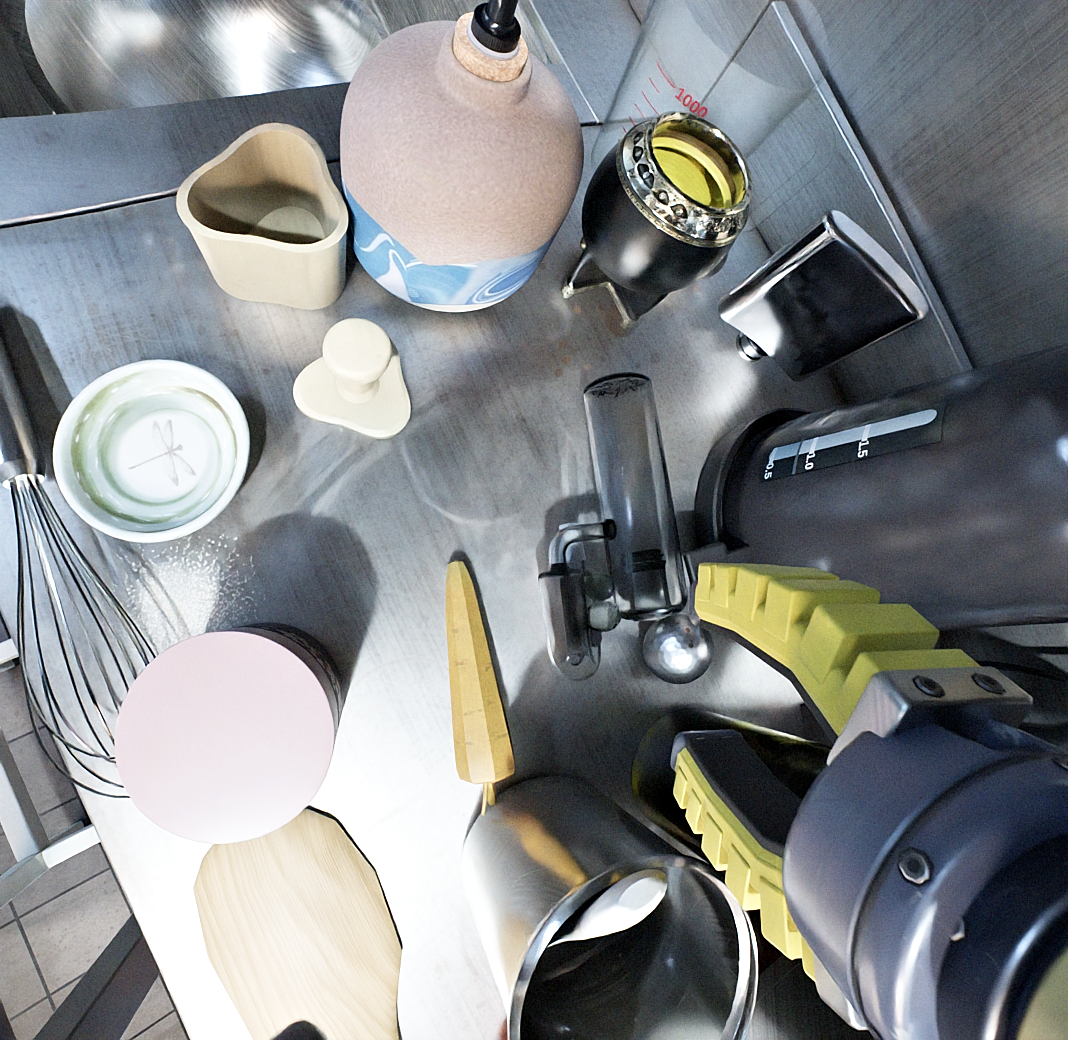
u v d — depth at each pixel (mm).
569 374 341
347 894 248
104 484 241
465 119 205
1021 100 261
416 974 257
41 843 748
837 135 330
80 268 260
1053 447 171
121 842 228
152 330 268
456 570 287
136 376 245
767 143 376
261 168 260
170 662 177
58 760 865
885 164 327
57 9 414
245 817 176
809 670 94
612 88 399
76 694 224
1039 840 53
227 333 280
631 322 347
